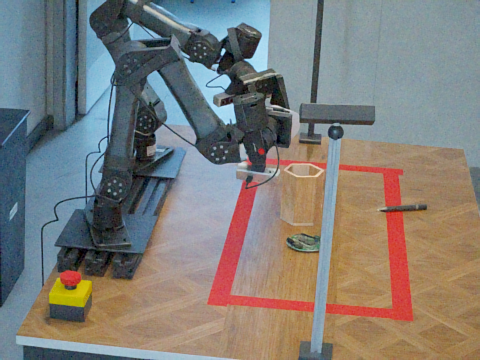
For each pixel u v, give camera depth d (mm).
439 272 2357
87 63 5246
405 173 2885
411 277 2329
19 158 3580
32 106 4864
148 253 2376
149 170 2691
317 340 2000
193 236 2466
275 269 2336
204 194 2690
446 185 2822
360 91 4274
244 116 2246
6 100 4481
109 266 2309
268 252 2410
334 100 4301
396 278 2322
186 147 2981
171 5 7521
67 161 4765
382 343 2068
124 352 2013
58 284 2107
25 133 3623
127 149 2272
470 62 4177
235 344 2042
